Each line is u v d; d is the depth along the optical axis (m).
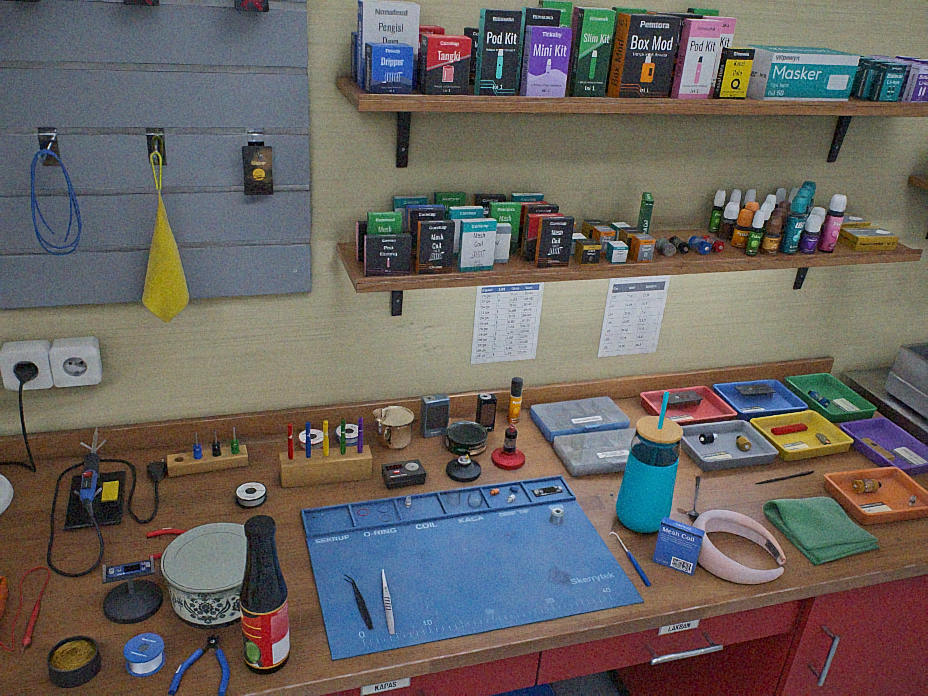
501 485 1.574
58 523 1.402
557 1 1.435
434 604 1.292
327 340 1.645
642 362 1.912
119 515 1.419
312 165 1.480
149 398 1.586
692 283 1.853
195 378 1.596
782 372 2.037
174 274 1.387
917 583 1.513
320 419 1.701
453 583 1.336
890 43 1.727
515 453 1.649
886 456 1.740
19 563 1.312
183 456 1.557
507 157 1.585
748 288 1.908
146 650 1.145
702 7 1.567
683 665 1.871
